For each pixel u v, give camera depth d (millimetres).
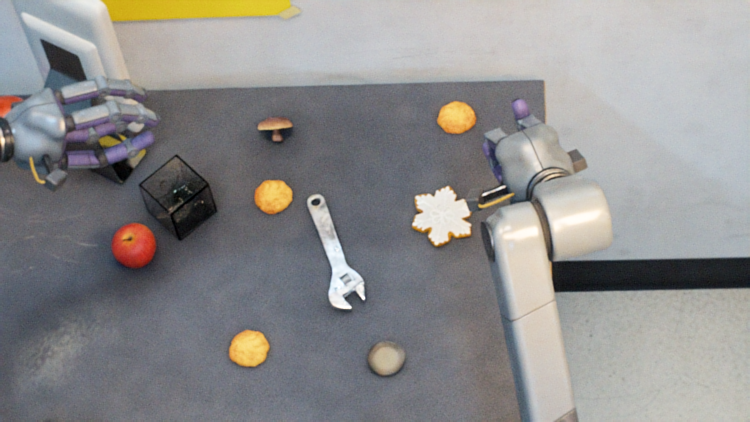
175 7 2700
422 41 2761
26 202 2709
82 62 2520
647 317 3359
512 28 2725
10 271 2644
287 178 2690
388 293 2565
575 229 1908
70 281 2625
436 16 2706
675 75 2813
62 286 2621
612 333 3347
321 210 2644
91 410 2504
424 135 2710
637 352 3320
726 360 3293
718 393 3258
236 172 2704
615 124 2936
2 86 2898
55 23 2490
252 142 2732
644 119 2921
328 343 2529
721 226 3202
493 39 2750
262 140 2732
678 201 3134
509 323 1932
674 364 3299
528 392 1937
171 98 2792
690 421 3233
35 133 2165
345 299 2566
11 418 2508
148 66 2839
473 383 2474
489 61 2800
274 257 2616
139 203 2689
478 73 2828
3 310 2607
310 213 2649
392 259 2596
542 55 2781
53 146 2178
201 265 2619
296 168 2698
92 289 2614
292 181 2686
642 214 3175
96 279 2622
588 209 1909
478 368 2486
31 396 2525
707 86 2836
